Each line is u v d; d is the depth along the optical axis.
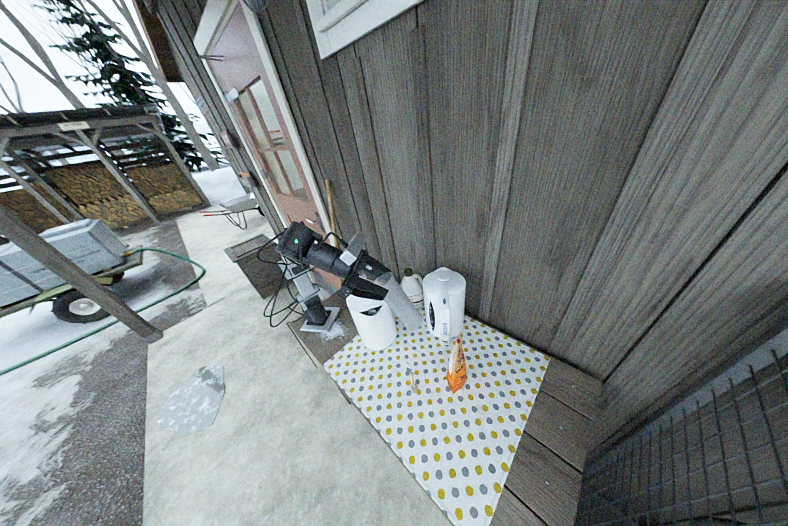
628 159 0.395
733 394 0.404
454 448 0.552
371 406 0.663
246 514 1.076
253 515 1.069
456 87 0.527
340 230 1.391
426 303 0.765
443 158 0.646
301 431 1.339
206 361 1.893
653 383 0.561
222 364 1.841
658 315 0.494
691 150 0.345
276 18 0.827
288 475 1.175
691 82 0.312
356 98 0.757
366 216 1.098
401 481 1.090
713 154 0.333
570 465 0.504
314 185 1.271
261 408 1.490
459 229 0.738
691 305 0.436
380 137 0.772
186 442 1.385
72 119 5.002
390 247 1.078
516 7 0.391
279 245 0.423
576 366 0.694
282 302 2.408
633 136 0.378
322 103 0.883
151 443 1.411
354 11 0.587
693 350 0.470
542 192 0.515
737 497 0.561
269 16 0.846
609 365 0.617
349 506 1.046
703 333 0.445
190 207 7.102
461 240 0.756
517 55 0.421
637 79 0.346
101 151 5.854
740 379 0.416
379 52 0.616
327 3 0.648
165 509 1.136
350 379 0.743
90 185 6.167
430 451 0.555
